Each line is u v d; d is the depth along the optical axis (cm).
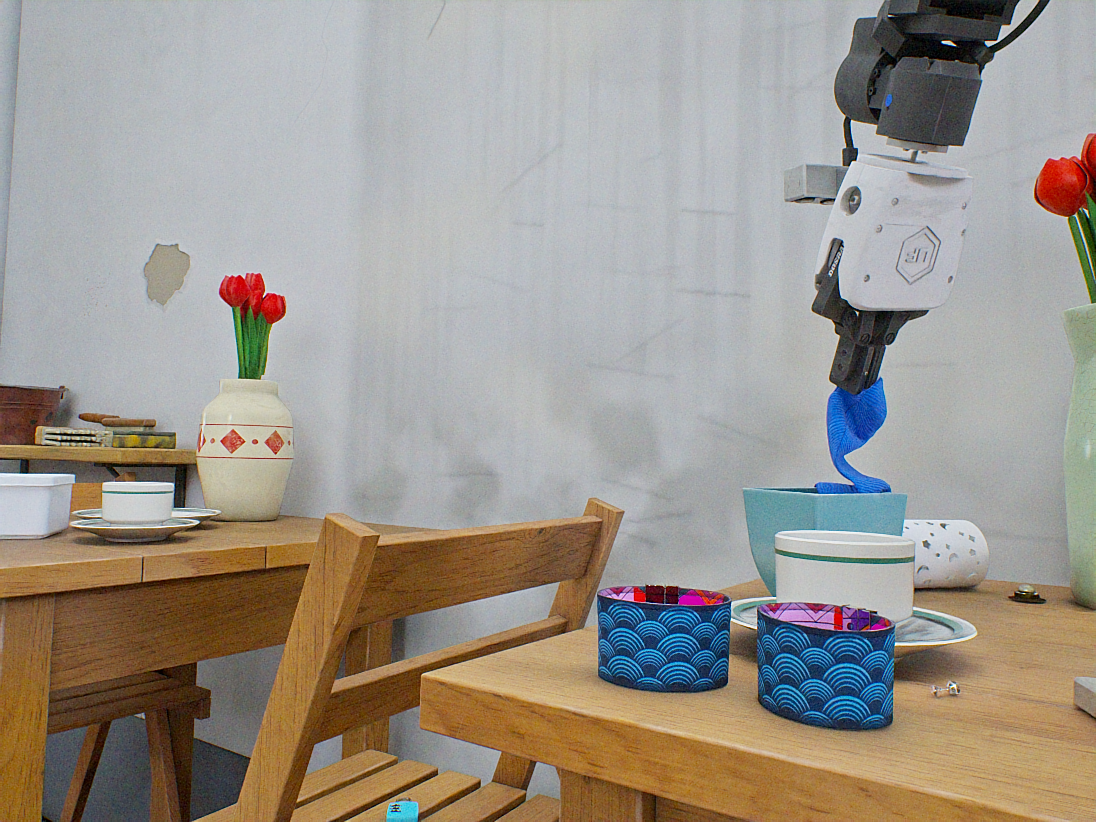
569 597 95.0
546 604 115.7
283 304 134.9
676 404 106.2
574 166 117.6
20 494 97.7
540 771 114.5
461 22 131.9
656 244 109.3
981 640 53.3
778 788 31.4
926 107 56.0
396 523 133.1
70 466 194.5
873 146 94.2
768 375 99.5
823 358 95.9
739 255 102.6
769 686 37.0
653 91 111.0
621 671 40.4
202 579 98.5
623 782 35.2
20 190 218.8
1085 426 66.7
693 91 107.6
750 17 103.7
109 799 176.3
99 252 193.0
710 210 105.2
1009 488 84.4
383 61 141.7
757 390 100.2
